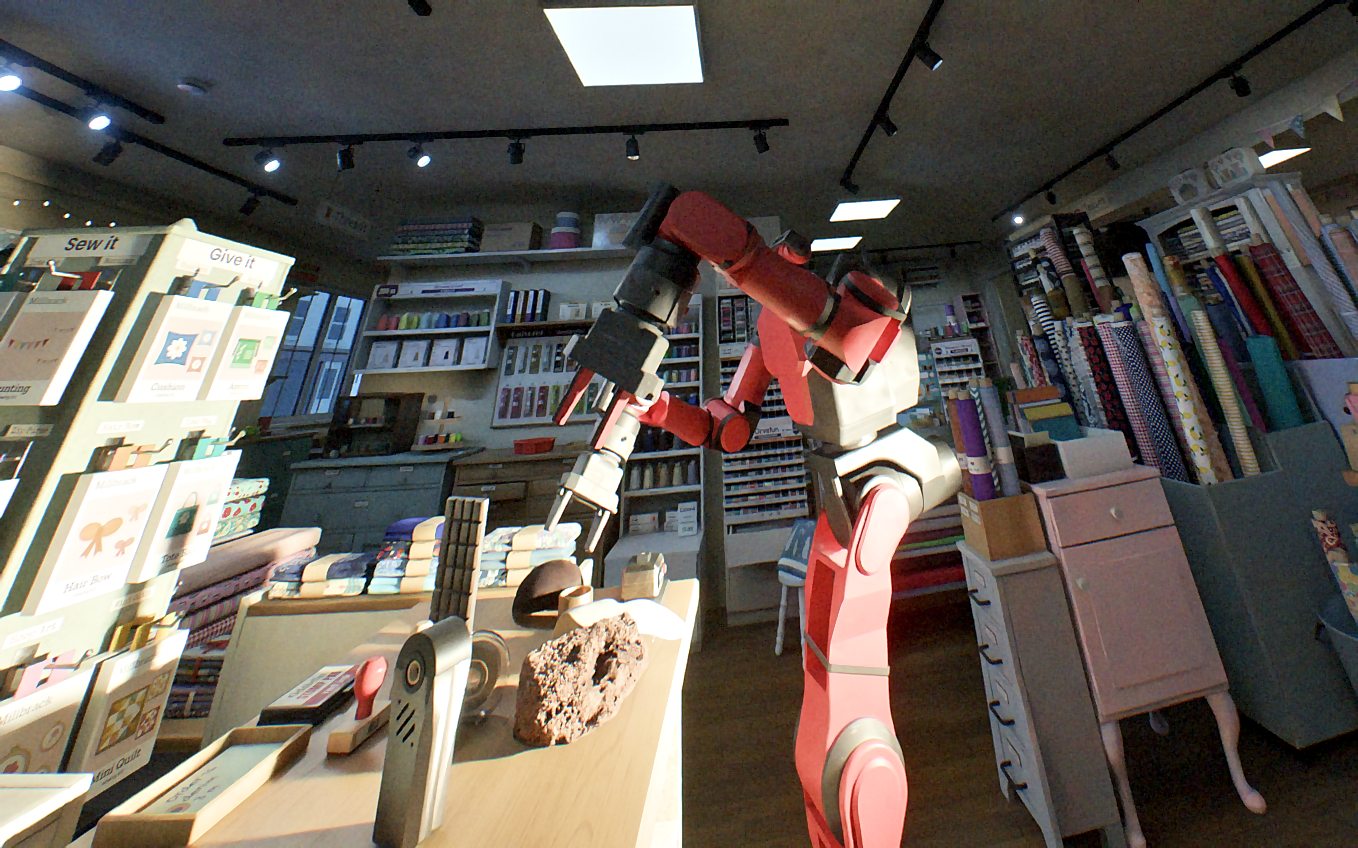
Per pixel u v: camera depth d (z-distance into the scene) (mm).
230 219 3632
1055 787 1077
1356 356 2640
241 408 3622
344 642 804
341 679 516
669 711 480
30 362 633
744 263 590
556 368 3064
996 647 1290
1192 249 3731
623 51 2078
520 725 442
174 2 1626
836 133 3095
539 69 2204
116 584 629
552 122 2654
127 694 612
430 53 2028
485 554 913
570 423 2929
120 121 2267
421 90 2268
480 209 3823
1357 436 1107
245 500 1369
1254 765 1194
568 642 511
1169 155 4031
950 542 2162
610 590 782
